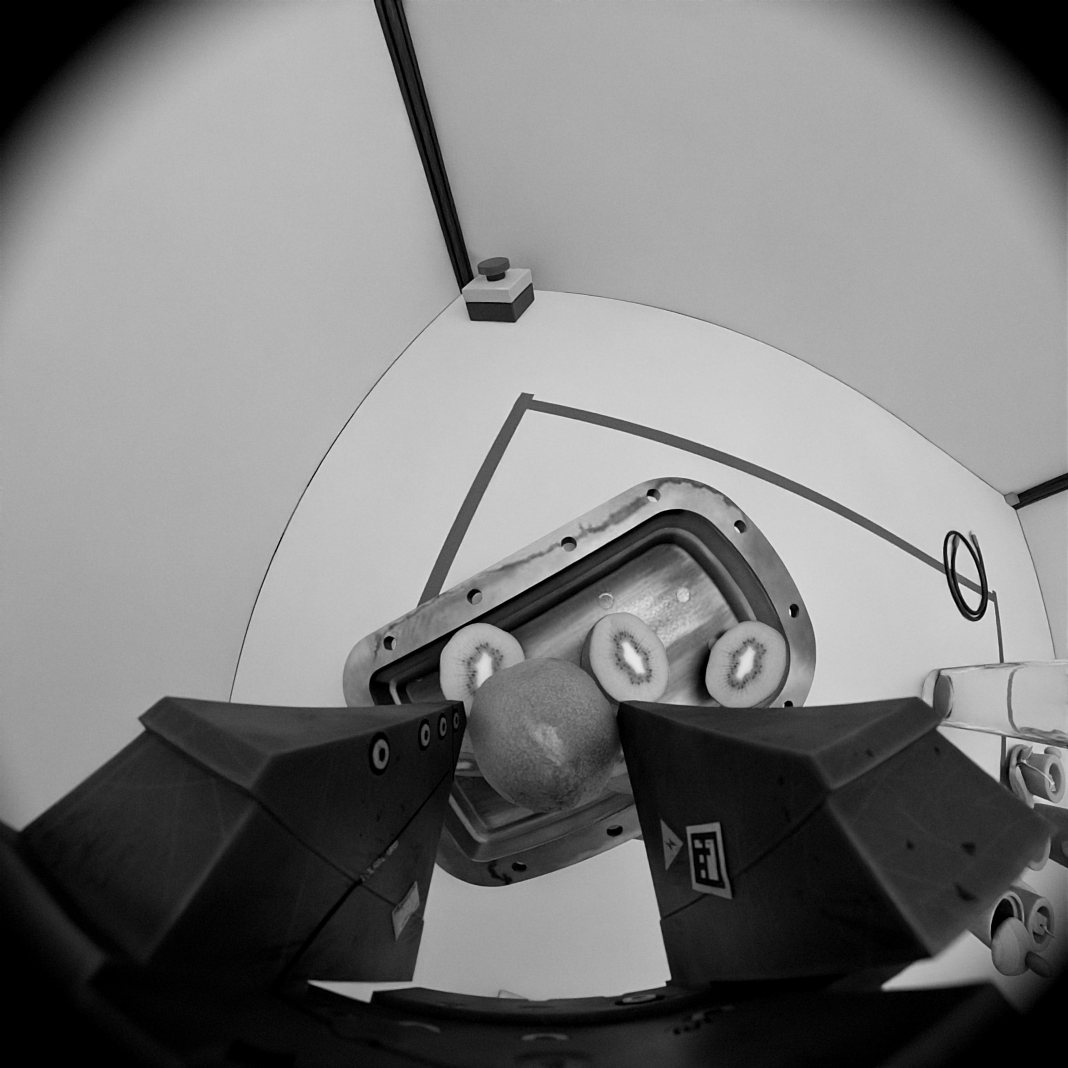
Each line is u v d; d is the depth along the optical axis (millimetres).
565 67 90
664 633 210
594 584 227
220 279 107
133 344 73
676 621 212
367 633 233
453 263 351
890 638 178
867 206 99
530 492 263
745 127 97
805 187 118
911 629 174
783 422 270
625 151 160
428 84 107
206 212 70
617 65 82
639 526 210
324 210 147
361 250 215
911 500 221
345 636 233
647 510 211
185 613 163
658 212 221
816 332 258
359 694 182
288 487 270
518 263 351
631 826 139
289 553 268
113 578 95
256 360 178
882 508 224
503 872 131
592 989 93
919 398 217
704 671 197
